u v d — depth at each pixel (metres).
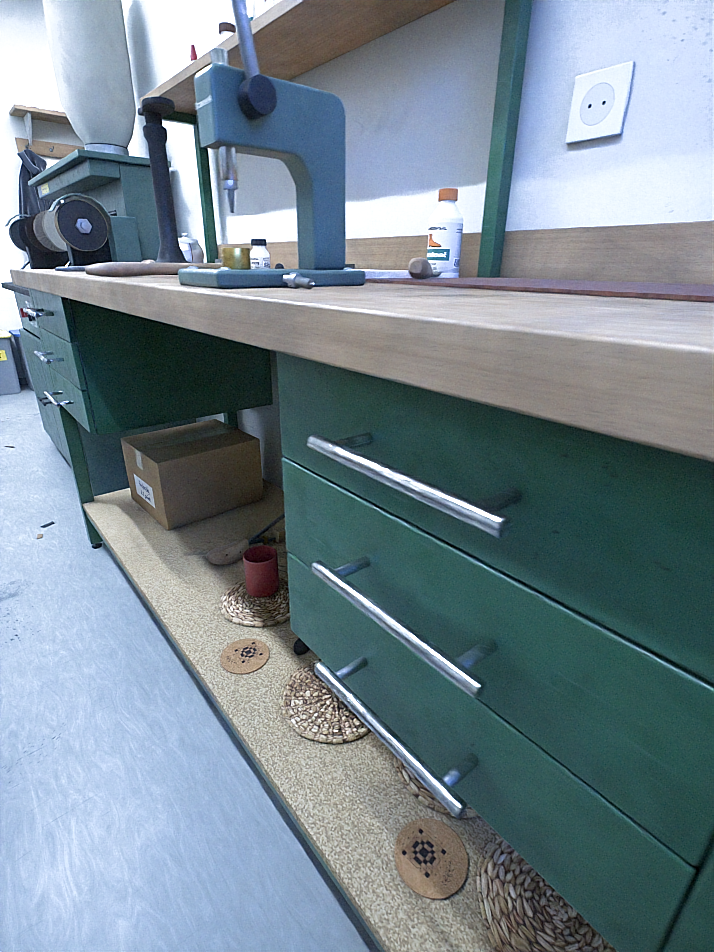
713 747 0.234
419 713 0.417
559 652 0.289
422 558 0.364
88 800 0.930
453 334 0.255
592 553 0.257
